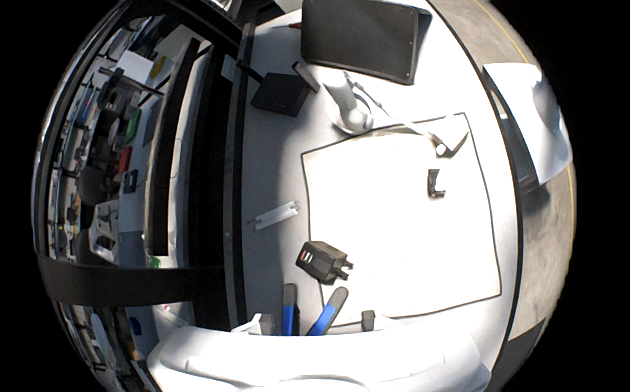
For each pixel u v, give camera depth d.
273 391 0.077
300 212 0.447
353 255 0.391
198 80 0.689
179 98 0.530
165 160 0.494
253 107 0.539
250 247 0.486
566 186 0.532
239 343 0.128
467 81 0.324
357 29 0.360
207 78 0.623
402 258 0.354
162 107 0.514
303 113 0.474
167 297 0.399
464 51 0.324
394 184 0.376
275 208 0.471
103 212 1.269
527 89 0.355
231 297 0.454
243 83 0.546
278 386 0.079
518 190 0.268
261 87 0.502
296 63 0.373
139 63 2.688
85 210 2.241
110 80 0.453
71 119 1.686
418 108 0.370
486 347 0.243
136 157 0.836
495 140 0.296
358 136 0.412
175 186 0.640
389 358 0.103
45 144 0.159
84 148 2.234
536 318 0.542
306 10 0.389
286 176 0.470
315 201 0.433
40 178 0.155
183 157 0.641
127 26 2.365
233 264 0.462
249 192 0.505
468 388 0.060
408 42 0.317
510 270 0.257
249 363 0.108
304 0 0.373
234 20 0.550
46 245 0.248
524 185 0.471
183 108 0.696
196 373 0.094
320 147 0.443
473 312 0.279
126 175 0.819
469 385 0.063
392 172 0.380
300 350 0.122
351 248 0.394
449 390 0.063
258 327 0.171
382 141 0.393
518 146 0.630
